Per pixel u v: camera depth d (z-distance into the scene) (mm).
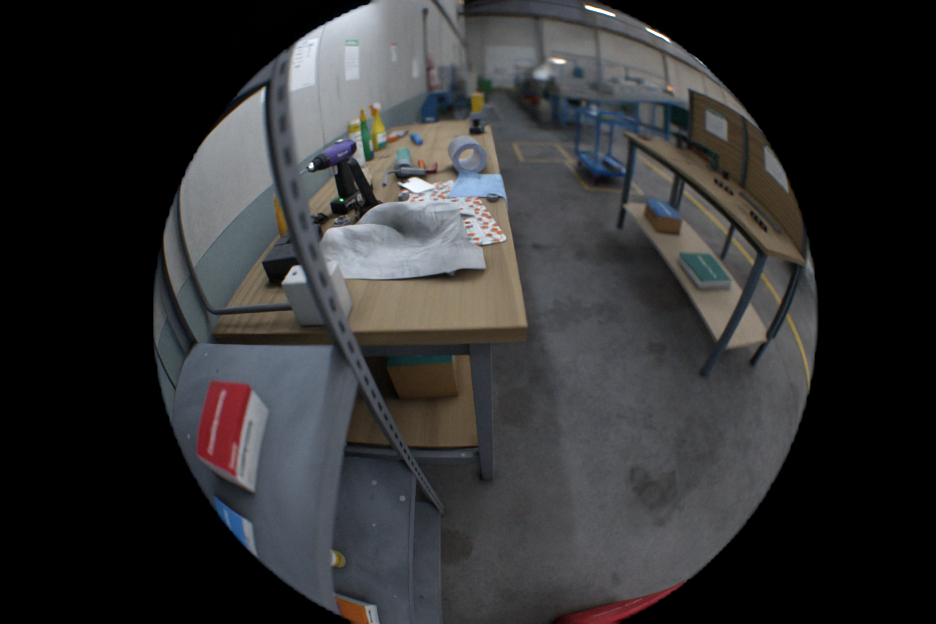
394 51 1788
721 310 1495
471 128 1551
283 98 194
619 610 419
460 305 568
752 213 1064
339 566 482
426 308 564
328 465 315
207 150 384
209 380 378
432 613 667
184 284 428
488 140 1455
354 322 544
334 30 751
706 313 1482
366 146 1254
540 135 5287
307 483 287
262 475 282
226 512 192
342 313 396
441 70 4155
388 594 458
